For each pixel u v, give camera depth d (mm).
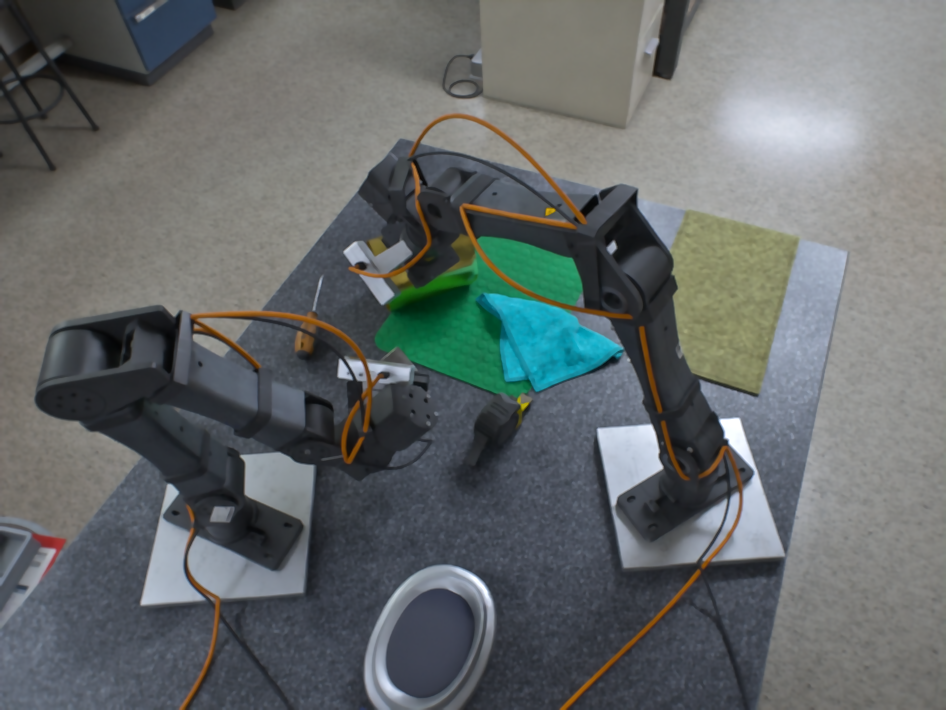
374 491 1043
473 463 1057
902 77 3209
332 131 3156
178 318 738
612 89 2961
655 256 760
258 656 913
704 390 1123
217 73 3469
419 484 1047
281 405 798
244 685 893
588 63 2919
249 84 3402
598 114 3079
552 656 897
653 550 956
